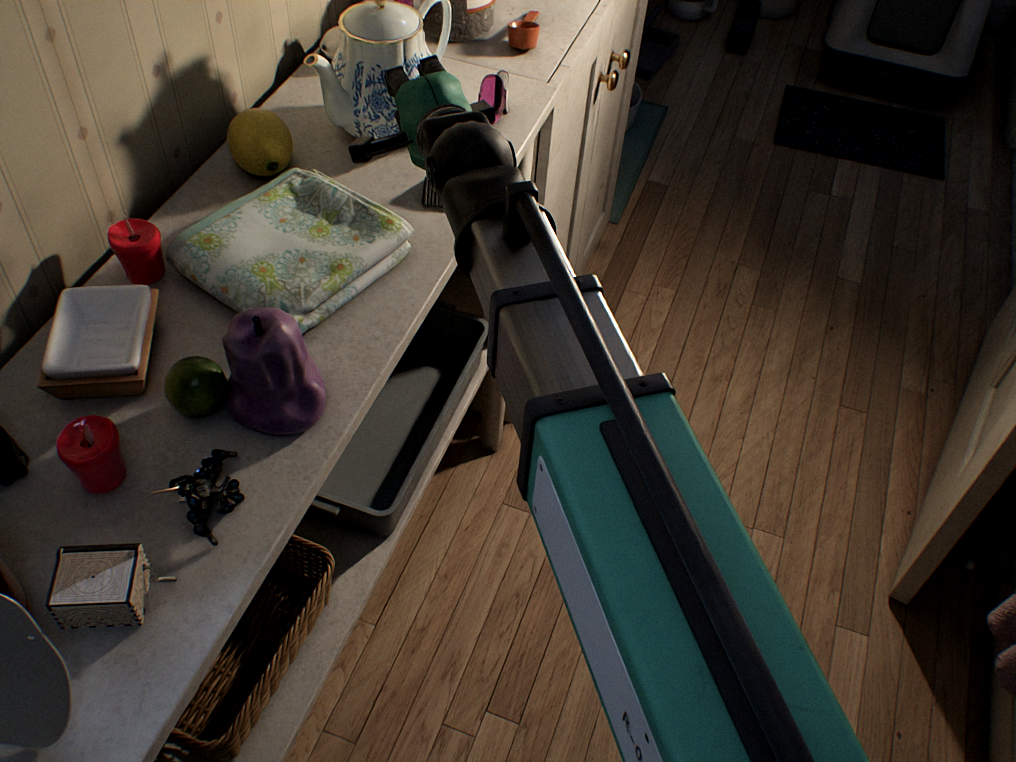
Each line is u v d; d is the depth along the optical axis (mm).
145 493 840
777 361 2073
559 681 1570
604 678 519
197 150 1166
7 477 832
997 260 2331
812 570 1731
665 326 2130
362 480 1418
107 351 919
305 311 951
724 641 450
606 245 2306
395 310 1005
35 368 930
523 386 612
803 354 2091
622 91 1917
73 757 687
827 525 1797
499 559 1716
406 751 1484
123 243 978
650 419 569
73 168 966
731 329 2133
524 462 606
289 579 1302
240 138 1096
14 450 826
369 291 1023
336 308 990
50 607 725
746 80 2827
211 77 1148
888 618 1673
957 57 2599
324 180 1074
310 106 1248
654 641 474
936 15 2560
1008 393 1520
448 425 1498
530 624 1634
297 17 1299
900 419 1979
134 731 702
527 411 573
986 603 1701
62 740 695
